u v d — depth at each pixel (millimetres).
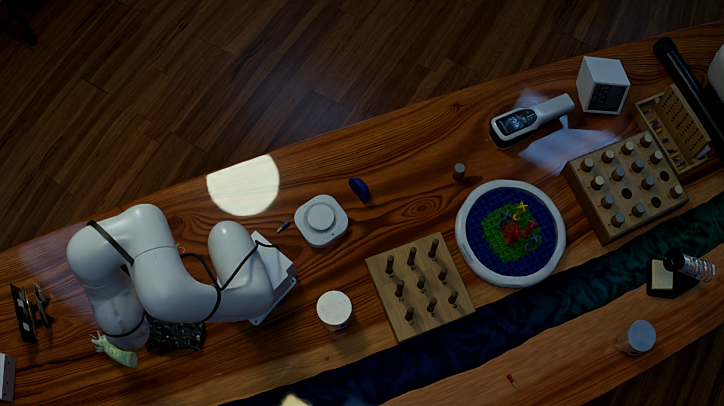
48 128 2229
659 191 1280
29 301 1180
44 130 2225
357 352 1174
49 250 1232
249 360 1159
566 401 1140
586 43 2476
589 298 1231
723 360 1918
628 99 1445
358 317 1203
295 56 2386
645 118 1381
